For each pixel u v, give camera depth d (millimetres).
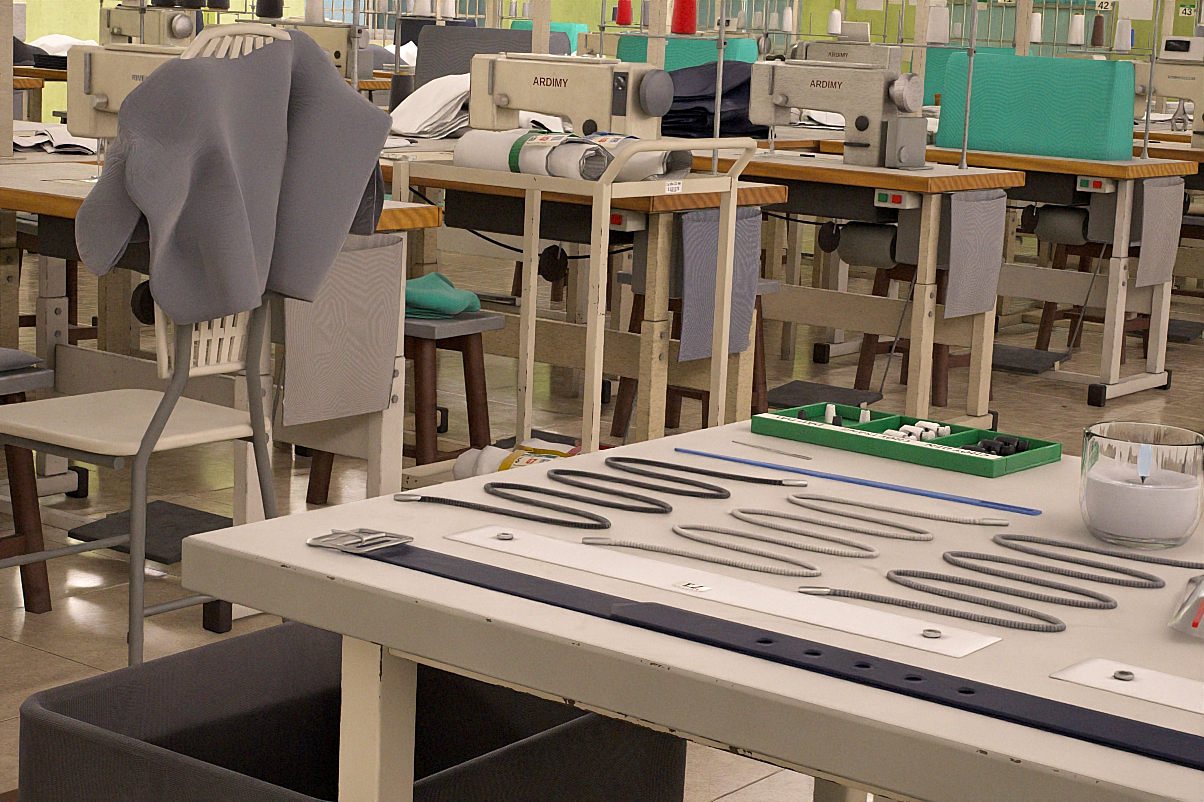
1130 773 986
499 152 4316
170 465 5317
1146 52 17256
